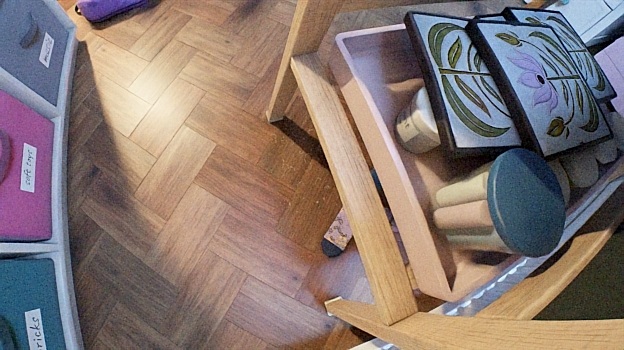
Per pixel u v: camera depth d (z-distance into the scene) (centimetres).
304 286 50.6
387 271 21.0
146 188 59.0
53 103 59.0
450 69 20.8
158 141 64.0
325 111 27.7
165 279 50.6
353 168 25.1
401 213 21.1
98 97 69.3
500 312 11.0
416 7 87.2
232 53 75.7
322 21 24.2
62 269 44.5
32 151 47.5
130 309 47.3
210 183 59.9
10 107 43.0
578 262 10.2
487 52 20.4
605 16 59.9
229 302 49.1
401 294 20.1
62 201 54.9
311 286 50.6
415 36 22.6
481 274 16.9
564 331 6.0
